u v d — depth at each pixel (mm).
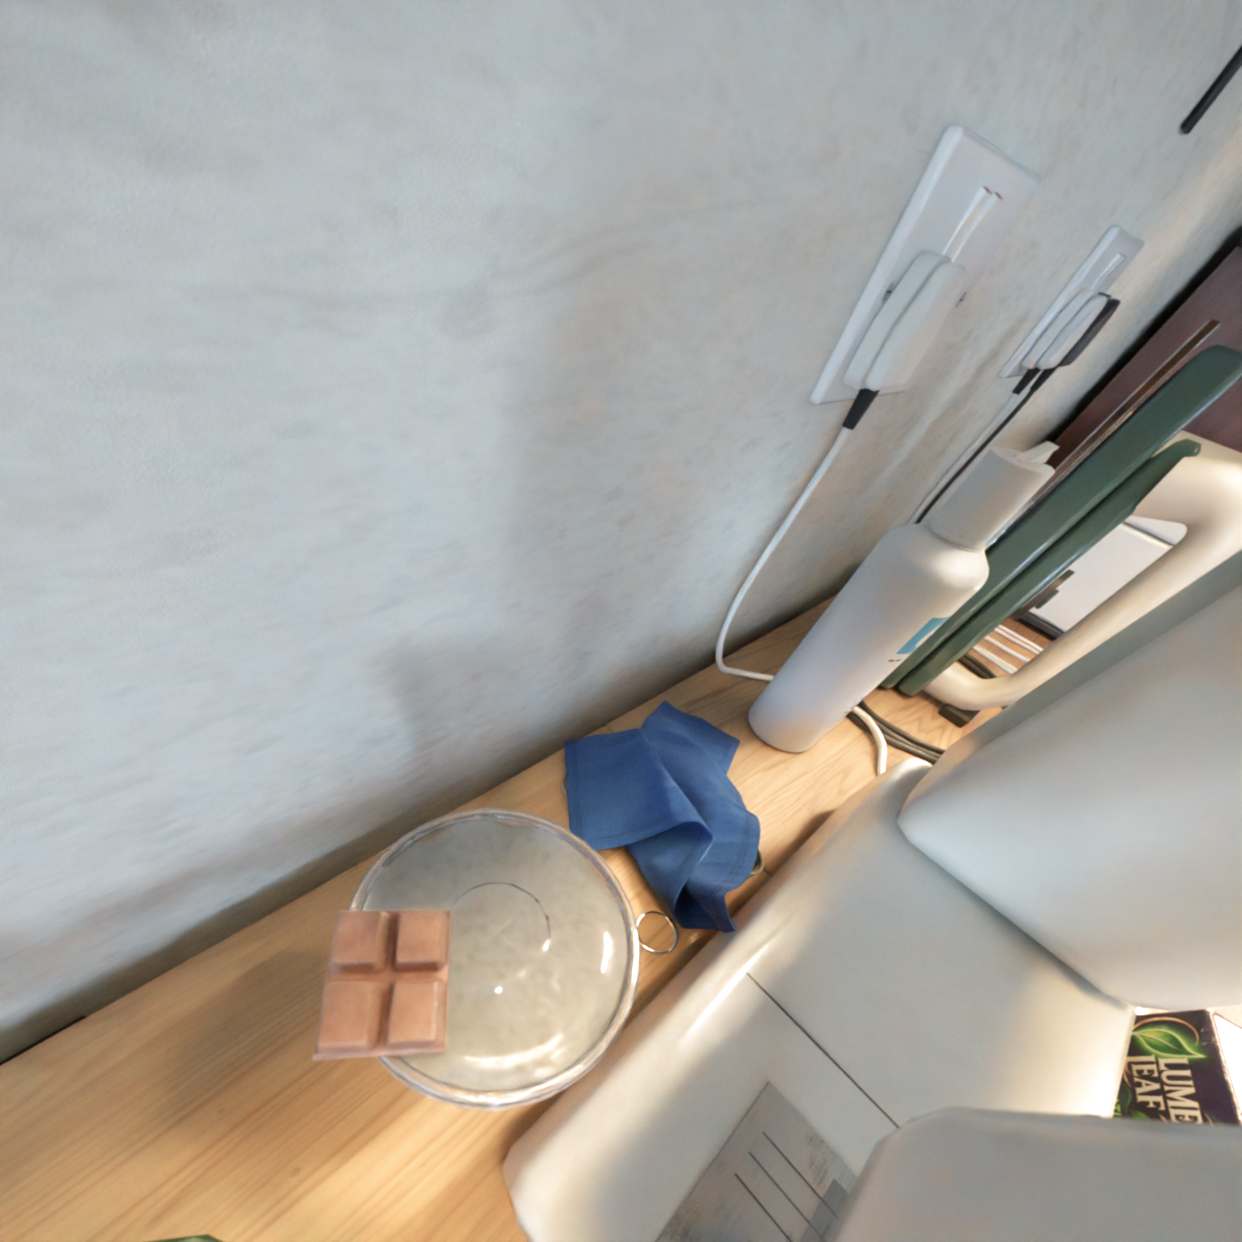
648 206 133
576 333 146
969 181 200
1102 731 161
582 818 301
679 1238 139
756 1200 148
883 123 162
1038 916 205
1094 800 171
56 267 80
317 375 113
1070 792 175
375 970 111
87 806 155
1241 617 131
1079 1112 180
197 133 79
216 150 82
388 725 225
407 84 90
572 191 119
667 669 418
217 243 89
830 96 143
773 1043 176
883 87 152
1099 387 768
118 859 179
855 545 518
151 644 132
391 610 177
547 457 172
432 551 170
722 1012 180
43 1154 179
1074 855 184
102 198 78
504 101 100
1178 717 146
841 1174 155
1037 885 199
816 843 263
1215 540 284
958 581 243
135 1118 189
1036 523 325
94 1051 198
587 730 400
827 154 157
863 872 229
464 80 94
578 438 175
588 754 321
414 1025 102
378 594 168
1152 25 214
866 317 222
